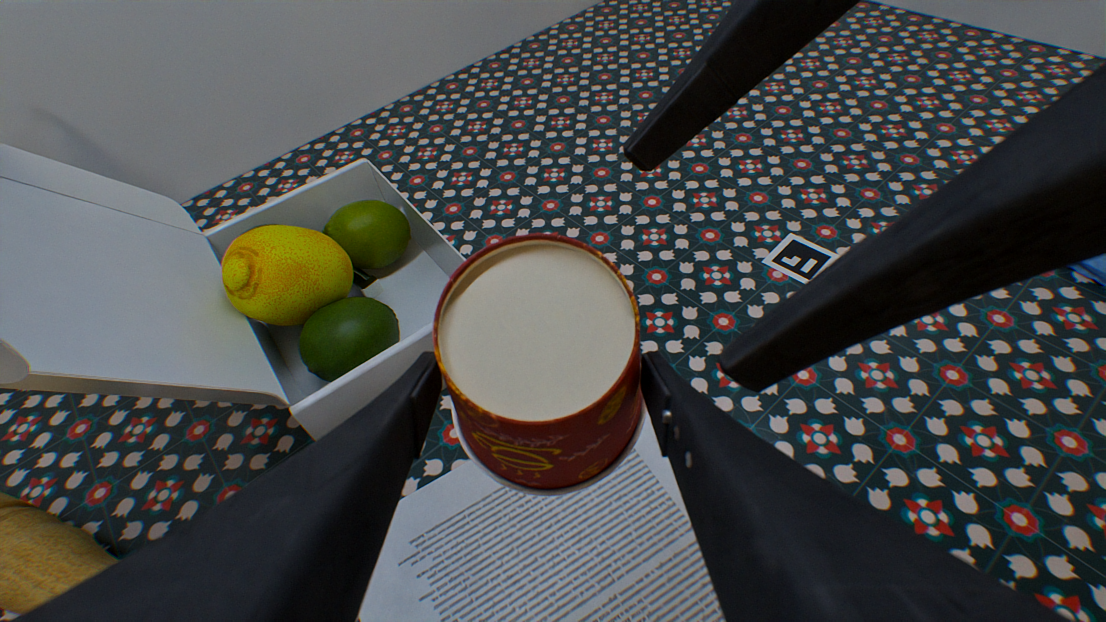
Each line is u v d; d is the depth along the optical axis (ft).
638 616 0.987
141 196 1.363
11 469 1.317
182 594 0.188
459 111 2.178
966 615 0.181
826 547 0.215
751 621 0.231
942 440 1.140
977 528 1.027
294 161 2.061
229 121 1.914
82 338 0.926
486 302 0.427
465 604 1.028
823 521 0.231
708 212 1.657
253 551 0.210
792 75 2.106
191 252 1.368
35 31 1.495
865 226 1.555
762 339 0.290
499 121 2.102
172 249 1.327
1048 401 1.172
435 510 1.149
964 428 1.152
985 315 1.326
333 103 2.115
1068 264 0.247
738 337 0.306
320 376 1.287
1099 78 0.215
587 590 1.023
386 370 1.176
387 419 0.329
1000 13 2.115
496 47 2.456
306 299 1.256
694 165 1.810
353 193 1.679
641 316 1.427
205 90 1.820
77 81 1.603
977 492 1.068
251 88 1.905
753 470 0.272
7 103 1.533
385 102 2.251
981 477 1.085
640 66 2.267
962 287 0.260
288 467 0.272
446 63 2.337
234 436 1.314
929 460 1.116
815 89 2.029
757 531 0.233
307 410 1.105
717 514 0.275
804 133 1.863
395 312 1.513
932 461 1.115
